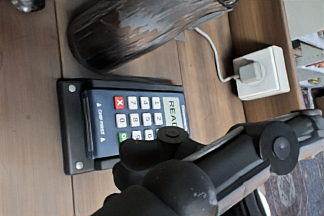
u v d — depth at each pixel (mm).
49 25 359
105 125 339
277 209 2595
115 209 58
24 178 307
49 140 332
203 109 552
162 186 61
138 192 60
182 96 450
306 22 1504
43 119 332
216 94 594
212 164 69
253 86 590
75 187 343
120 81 382
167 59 505
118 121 348
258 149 73
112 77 412
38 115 329
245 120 657
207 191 62
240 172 70
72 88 346
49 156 329
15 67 322
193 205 60
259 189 641
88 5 407
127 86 389
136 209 57
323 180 3518
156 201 58
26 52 333
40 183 317
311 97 3802
